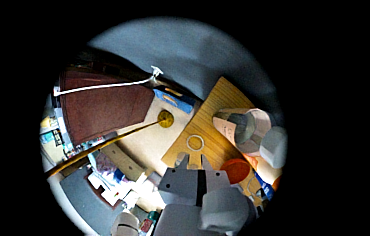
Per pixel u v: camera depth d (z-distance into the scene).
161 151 1.307
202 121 0.219
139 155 1.602
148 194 2.367
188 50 0.133
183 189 0.083
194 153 0.270
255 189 0.194
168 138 1.153
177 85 0.747
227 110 0.119
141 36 0.120
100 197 2.005
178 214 0.051
